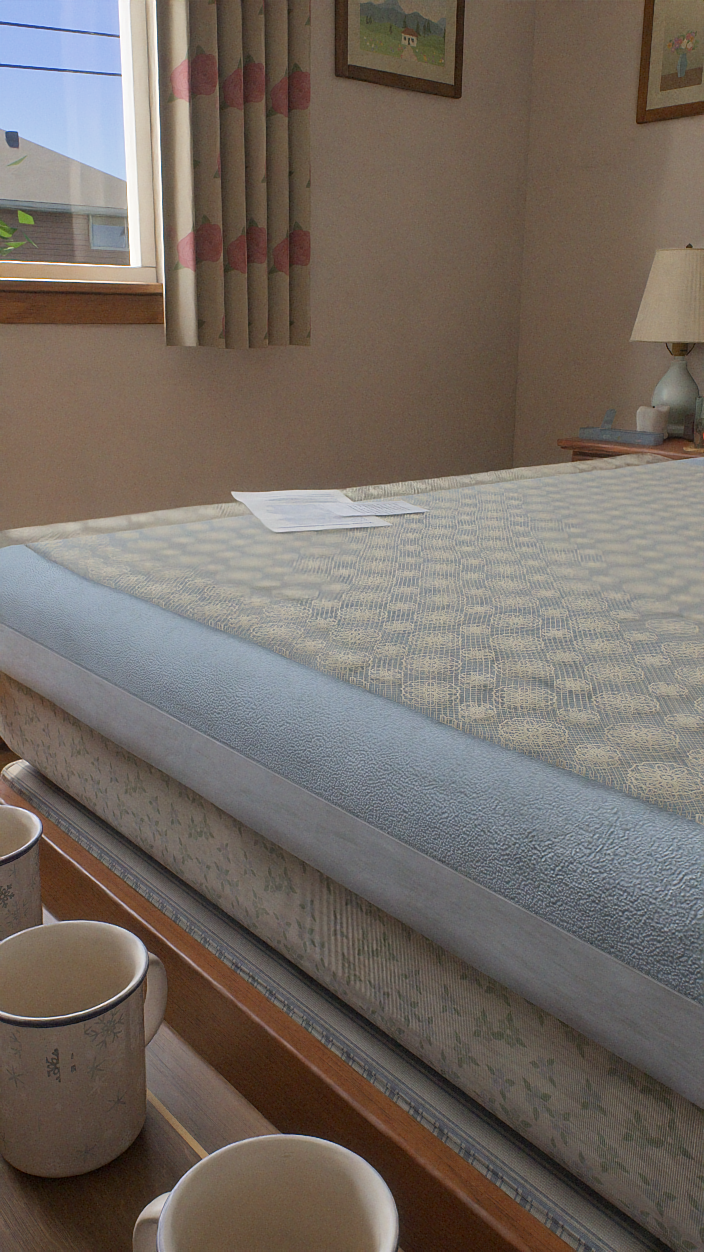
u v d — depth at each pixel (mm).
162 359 2355
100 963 565
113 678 919
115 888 935
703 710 689
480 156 2813
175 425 2412
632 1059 535
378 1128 665
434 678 751
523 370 3063
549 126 2853
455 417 2964
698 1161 533
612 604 949
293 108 2331
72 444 2265
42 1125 507
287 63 2255
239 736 775
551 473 1688
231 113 2222
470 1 2680
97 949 563
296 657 795
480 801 607
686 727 667
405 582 1030
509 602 949
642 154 2655
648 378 2750
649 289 2468
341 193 2560
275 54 2258
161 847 937
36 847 665
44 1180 522
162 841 933
